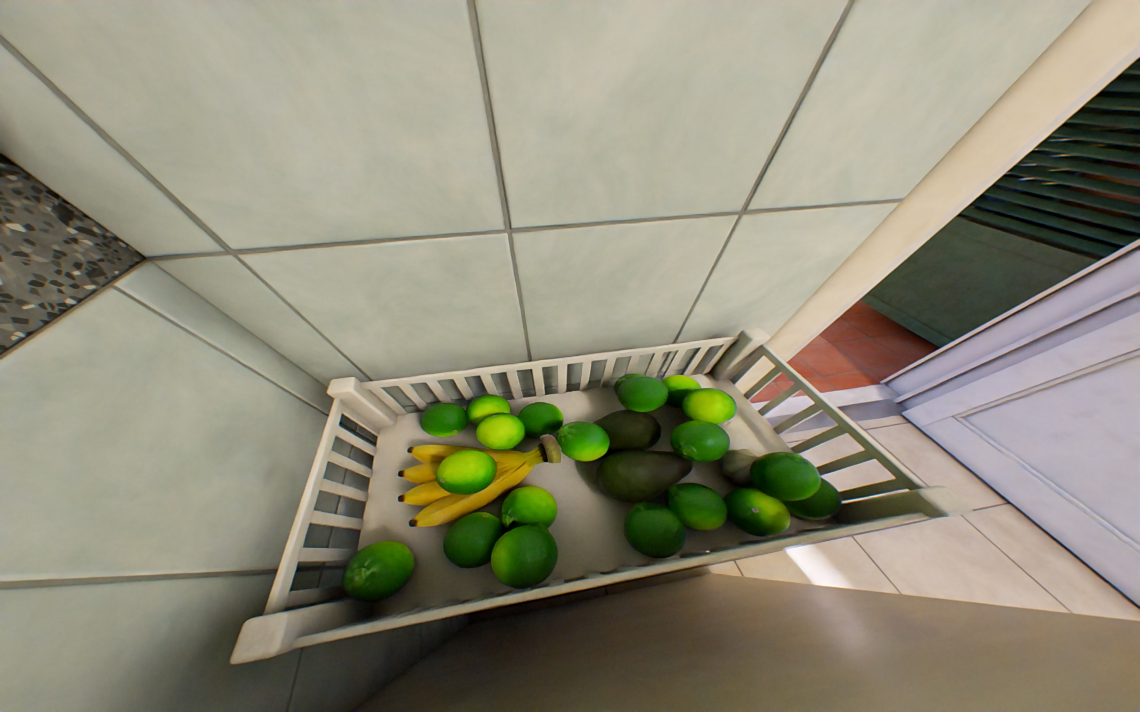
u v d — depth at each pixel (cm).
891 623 27.1
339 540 35.5
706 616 40.2
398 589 26.8
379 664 37.4
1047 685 15.9
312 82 16.3
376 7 14.5
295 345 32.3
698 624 37.5
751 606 40.9
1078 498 77.1
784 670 22.5
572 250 27.9
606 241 27.7
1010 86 22.1
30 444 15.4
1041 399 79.7
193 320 24.8
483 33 15.8
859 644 24.3
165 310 23.0
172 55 14.7
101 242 20.1
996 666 18.2
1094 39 20.3
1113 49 20.9
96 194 18.8
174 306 23.7
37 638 14.3
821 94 20.6
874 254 34.7
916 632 24.5
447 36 15.7
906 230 32.3
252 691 22.8
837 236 31.8
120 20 13.7
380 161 19.7
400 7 14.6
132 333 20.6
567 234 26.4
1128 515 70.8
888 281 133.6
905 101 21.8
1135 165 84.2
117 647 16.7
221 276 24.6
